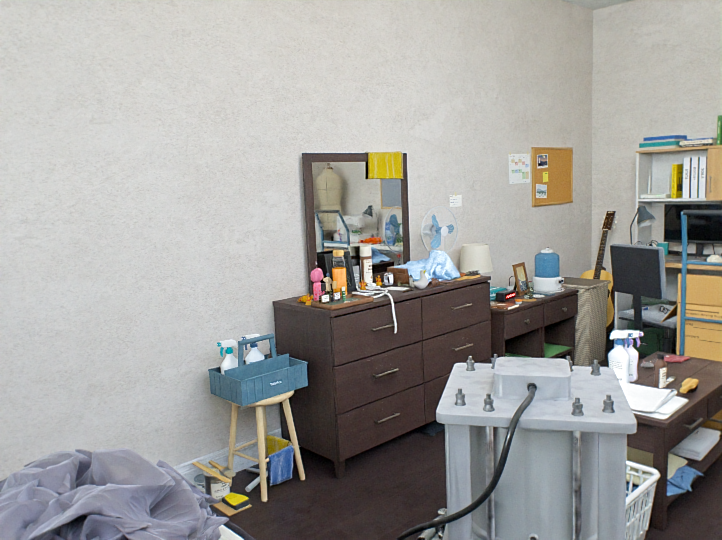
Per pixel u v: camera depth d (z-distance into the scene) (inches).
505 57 175.83
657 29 193.63
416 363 129.93
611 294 197.18
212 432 119.57
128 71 103.93
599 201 213.83
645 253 155.40
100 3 100.14
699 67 186.47
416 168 153.77
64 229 98.75
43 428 98.64
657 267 153.09
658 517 96.64
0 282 93.10
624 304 191.61
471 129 167.56
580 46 203.52
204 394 117.83
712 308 130.25
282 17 123.99
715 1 181.32
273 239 126.16
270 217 125.30
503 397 61.76
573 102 202.92
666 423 93.38
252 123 120.94
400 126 148.92
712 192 177.08
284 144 126.41
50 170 96.76
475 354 143.82
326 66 132.40
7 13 91.33
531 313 160.49
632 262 159.64
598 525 56.75
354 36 137.15
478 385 65.89
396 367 125.83
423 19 151.83
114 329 105.29
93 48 99.88
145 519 39.85
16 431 96.00
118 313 105.57
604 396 61.02
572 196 205.22
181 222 112.26
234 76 117.56
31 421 97.37
